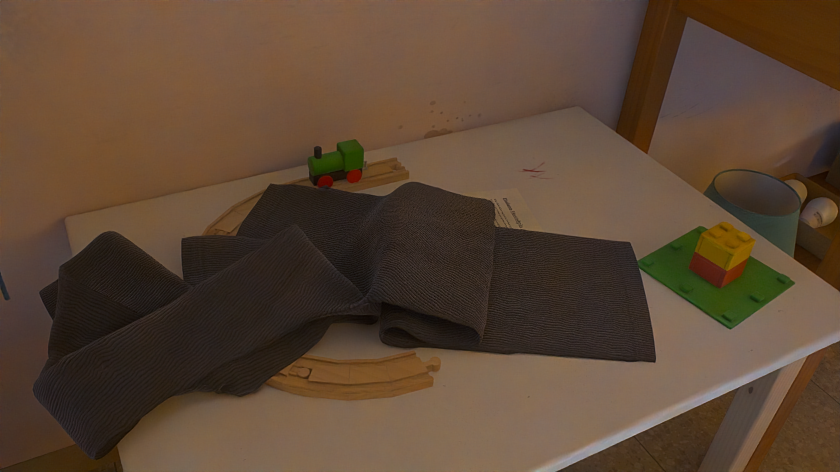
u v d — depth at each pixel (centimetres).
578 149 106.3
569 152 105.5
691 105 132.8
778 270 86.3
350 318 74.4
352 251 82.6
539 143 107.1
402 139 105.5
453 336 73.6
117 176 88.0
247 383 66.4
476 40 101.6
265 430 64.2
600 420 67.1
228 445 62.7
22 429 103.2
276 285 73.2
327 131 98.6
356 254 82.0
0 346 93.8
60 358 68.5
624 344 74.6
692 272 84.5
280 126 94.7
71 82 79.2
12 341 94.2
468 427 65.7
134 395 62.5
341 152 91.7
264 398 67.0
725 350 75.2
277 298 71.9
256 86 89.8
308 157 91.2
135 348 65.3
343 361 69.5
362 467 61.7
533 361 72.5
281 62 89.5
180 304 69.9
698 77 129.1
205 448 62.4
